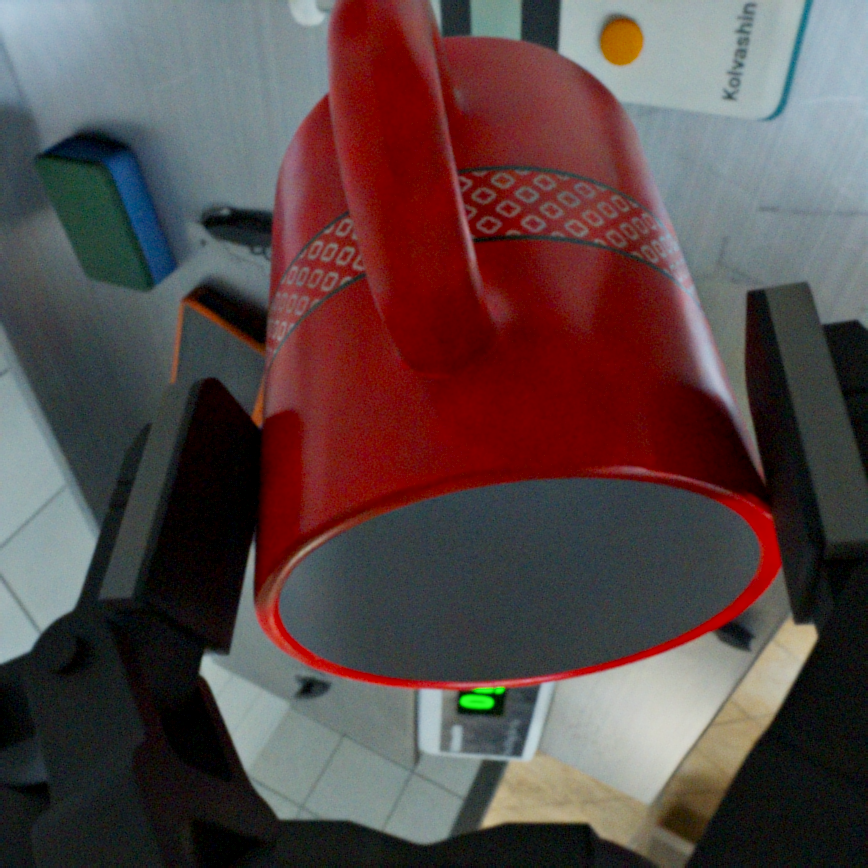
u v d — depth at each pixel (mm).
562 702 753
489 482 91
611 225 118
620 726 732
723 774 2490
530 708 711
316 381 110
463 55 137
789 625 1875
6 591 733
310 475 102
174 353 616
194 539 111
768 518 104
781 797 62
